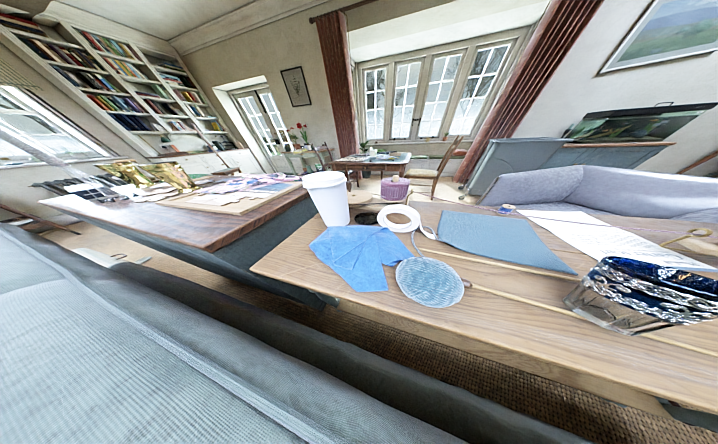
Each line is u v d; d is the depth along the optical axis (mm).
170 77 2195
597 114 1429
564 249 259
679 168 1675
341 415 89
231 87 2518
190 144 2663
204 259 357
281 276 239
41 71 1505
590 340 149
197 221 290
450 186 2338
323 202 285
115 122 1856
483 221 345
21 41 1358
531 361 453
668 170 1712
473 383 514
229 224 273
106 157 2051
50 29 1533
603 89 1419
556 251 256
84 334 113
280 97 2289
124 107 1905
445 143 2754
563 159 1618
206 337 129
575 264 230
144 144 2210
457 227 329
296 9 1567
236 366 108
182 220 297
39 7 1321
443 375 534
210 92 2545
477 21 1547
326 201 282
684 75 1254
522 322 166
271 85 2197
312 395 101
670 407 361
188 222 288
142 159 2220
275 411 83
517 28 1689
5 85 1394
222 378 96
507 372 533
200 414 79
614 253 245
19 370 92
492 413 249
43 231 1687
